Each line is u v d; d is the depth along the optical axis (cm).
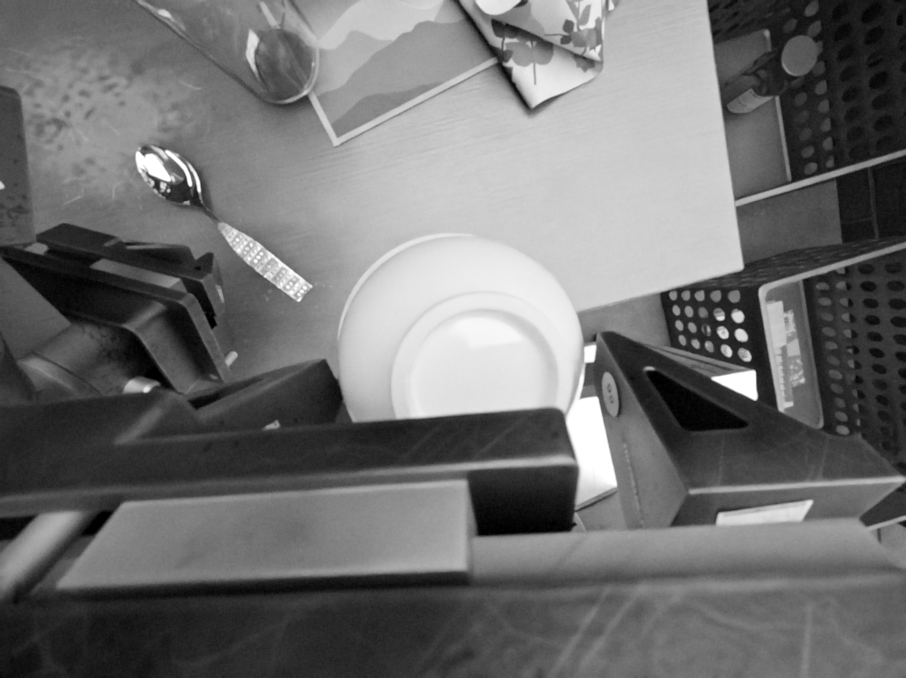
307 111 25.7
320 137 25.9
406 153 26.3
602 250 27.8
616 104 26.3
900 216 74.9
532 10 21.0
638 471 7.2
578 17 21.5
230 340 22.5
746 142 82.7
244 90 25.3
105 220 26.2
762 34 79.5
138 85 25.0
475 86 25.8
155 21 24.5
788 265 69.3
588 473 46.2
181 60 24.9
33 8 24.2
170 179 25.8
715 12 66.7
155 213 26.3
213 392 7.1
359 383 8.3
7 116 9.4
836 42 68.0
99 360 15.6
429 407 7.8
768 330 58.6
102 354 15.7
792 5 72.3
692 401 7.1
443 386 7.8
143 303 16.0
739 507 5.6
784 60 64.4
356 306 8.9
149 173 25.3
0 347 9.8
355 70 25.2
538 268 9.2
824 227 86.6
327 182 26.4
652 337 89.0
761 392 64.1
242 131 25.7
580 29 22.1
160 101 25.2
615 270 28.1
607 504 44.6
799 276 57.5
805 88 75.4
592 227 27.6
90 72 24.8
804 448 5.6
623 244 27.8
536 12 21.1
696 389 6.9
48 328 14.3
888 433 88.1
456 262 8.3
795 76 65.1
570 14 21.2
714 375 45.5
